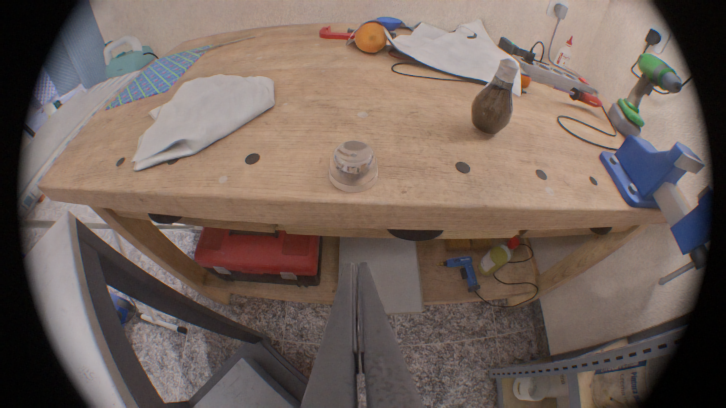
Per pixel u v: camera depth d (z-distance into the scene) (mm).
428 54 423
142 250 503
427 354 867
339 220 258
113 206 251
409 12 630
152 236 511
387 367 60
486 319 955
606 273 580
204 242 667
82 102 445
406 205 237
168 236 1107
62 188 217
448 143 295
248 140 282
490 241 887
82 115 388
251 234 685
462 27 450
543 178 270
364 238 877
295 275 691
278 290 775
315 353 854
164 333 798
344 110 327
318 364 62
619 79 501
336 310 83
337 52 471
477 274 842
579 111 427
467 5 590
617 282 523
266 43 520
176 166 251
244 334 628
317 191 238
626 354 266
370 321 78
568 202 248
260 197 231
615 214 255
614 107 420
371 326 76
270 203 236
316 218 256
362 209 242
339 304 86
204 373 732
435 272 845
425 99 360
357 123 309
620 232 453
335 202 234
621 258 524
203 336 831
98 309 126
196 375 719
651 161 225
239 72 410
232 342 839
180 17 569
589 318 612
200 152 267
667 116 344
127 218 420
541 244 980
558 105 422
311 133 293
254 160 261
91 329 100
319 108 328
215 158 261
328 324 77
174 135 262
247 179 243
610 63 524
